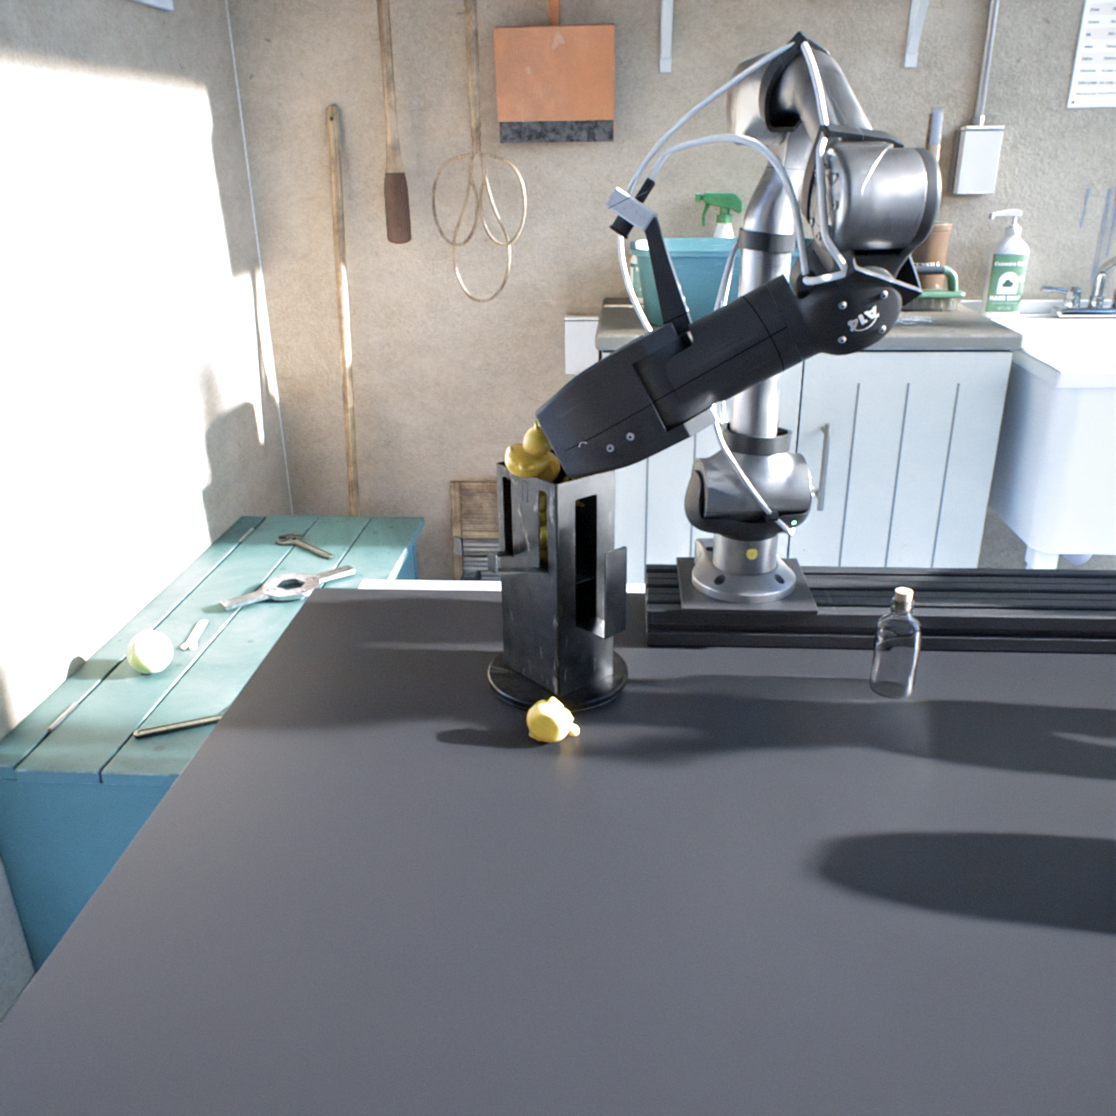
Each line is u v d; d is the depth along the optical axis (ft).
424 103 6.901
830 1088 1.709
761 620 3.181
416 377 7.677
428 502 8.082
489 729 2.789
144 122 5.642
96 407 5.178
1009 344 5.675
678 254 5.766
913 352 5.758
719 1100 1.690
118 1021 1.863
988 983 1.918
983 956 1.982
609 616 2.723
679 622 3.203
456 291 7.395
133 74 5.510
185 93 6.151
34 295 4.627
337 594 3.662
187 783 2.569
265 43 6.823
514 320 7.450
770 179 2.783
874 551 6.259
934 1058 1.762
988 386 5.803
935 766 2.591
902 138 6.773
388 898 2.161
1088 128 6.668
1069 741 2.691
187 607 5.686
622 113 6.836
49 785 4.248
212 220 6.572
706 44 6.633
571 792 2.509
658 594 3.306
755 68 2.539
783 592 3.210
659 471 6.152
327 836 2.361
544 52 6.485
